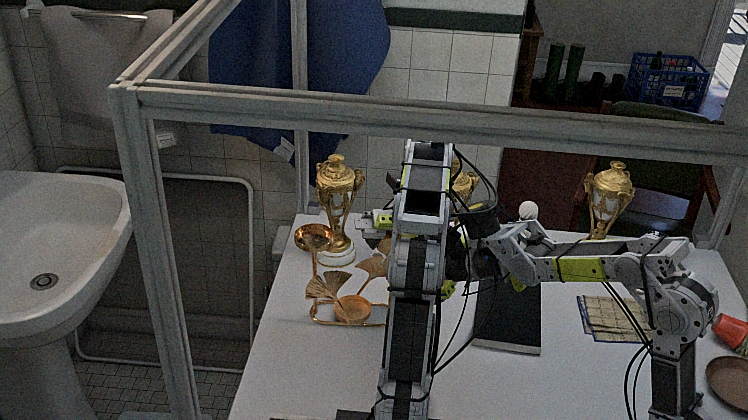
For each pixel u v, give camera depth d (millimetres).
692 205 2400
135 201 717
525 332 1418
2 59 1849
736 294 1587
